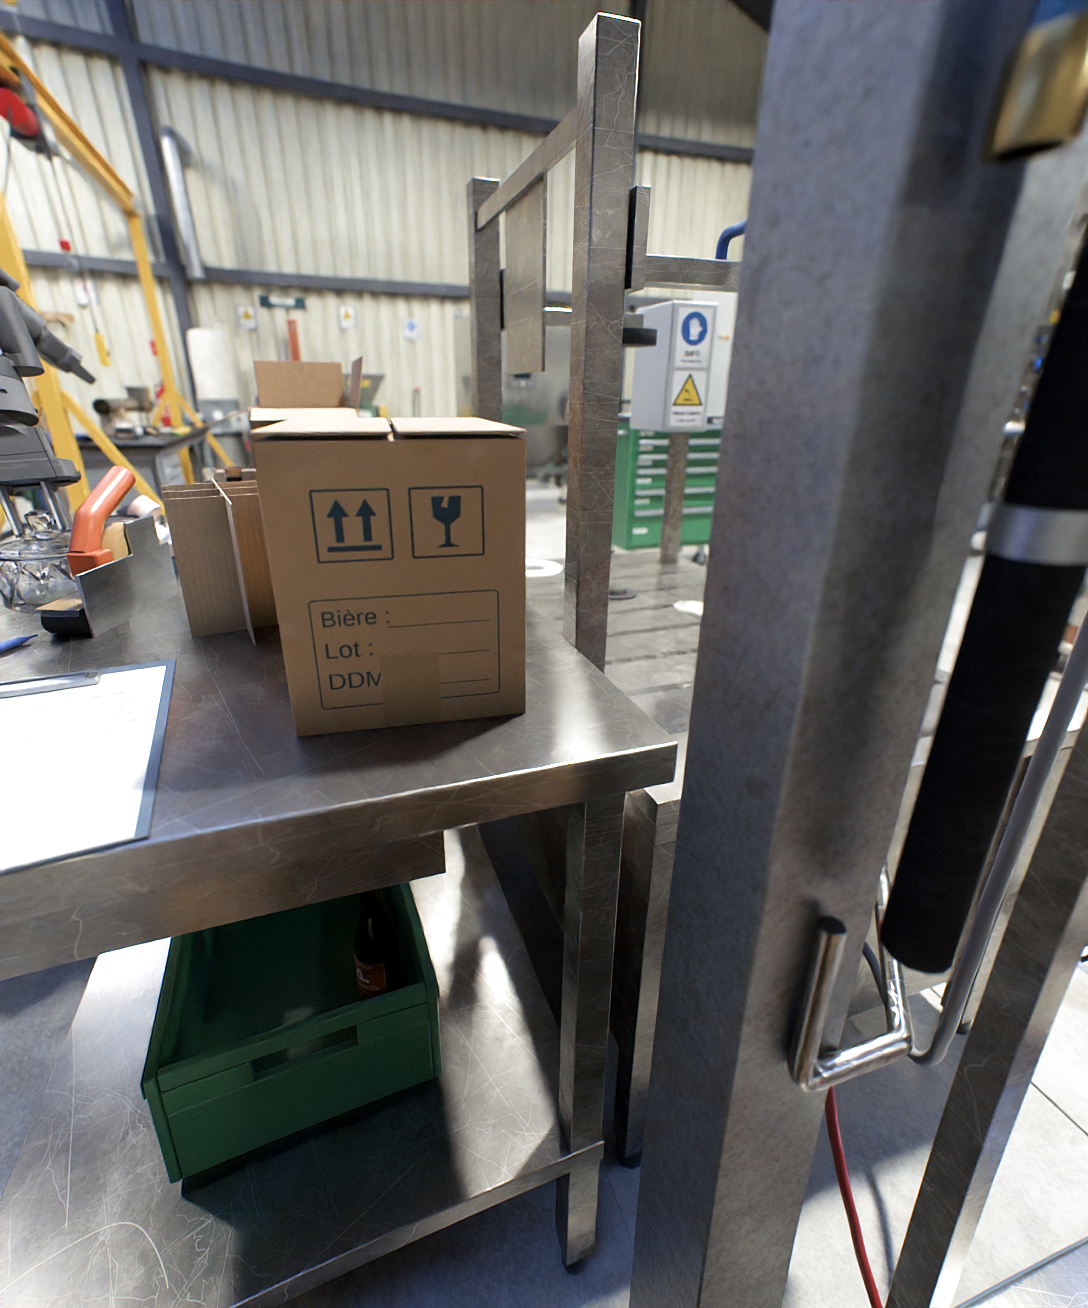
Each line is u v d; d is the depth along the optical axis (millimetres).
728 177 8330
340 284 7208
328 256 7173
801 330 307
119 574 773
